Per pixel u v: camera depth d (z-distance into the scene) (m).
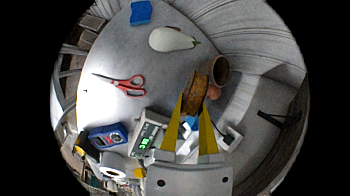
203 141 0.092
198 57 0.289
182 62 0.271
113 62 0.170
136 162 0.353
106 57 0.151
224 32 0.199
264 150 0.135
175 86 0.295
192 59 0.282
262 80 0.233
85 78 0.128
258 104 0.229
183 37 0.180
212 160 0.064
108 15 0.207
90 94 0.156
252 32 0.112
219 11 0.121
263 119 0.191
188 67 0.288
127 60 0.190
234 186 0.133
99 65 0.147
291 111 0.066
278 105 0.145
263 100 0.213
